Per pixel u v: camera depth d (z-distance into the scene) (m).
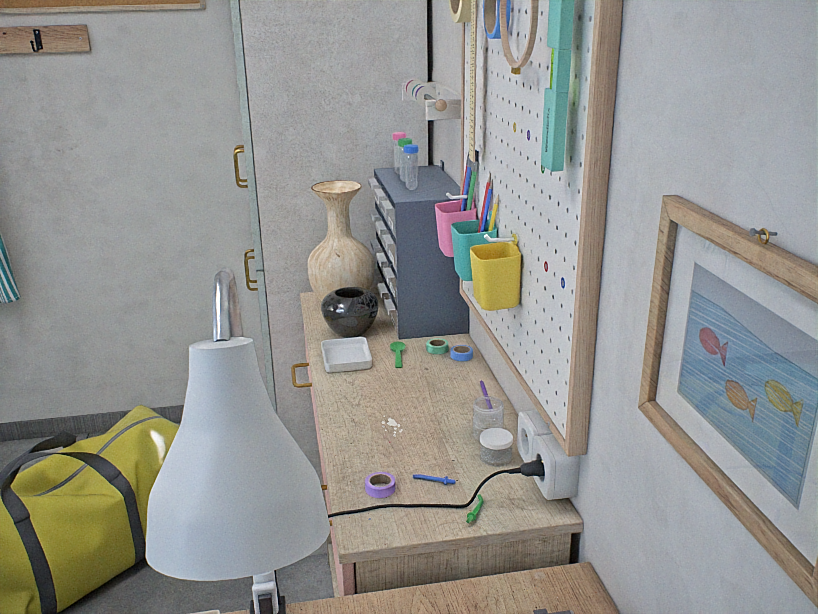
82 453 2.078
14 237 2.555
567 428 1.038
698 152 0.716
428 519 1.090
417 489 1.155
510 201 1.212
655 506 0.862
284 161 1.795
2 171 2.473
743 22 0.634
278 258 1.878
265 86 1.727
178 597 2.076
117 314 2.710
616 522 0.972
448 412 1.357
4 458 2.700
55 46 2.352
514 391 1.363
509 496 1.135
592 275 0.951
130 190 2.563
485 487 1.156
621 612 0.980
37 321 2.671
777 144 0.604
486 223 1.341
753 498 0.657
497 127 1.247
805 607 0.618
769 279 0.613
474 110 1.288
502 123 1.219
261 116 1.749
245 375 0.598
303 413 2.045
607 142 0.891
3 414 2.773
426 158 1.850
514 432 1.293
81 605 2.056
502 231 1.268
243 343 0.602
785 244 0.605
